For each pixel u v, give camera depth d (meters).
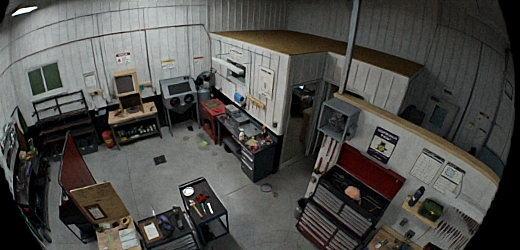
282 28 6.853
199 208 2.421
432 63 3.371
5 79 1.659
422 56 3.563
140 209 2.951
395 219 1.806
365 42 4.753
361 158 2.140
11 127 1.838
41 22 2.487
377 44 4.484
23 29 2.095
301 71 3.392
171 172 3.938
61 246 1.431
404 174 1.719
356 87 3.300
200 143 4.923
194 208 2.410
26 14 2.017
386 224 1.918
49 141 3.155
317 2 5.685
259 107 4.056
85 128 3.950
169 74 5.080
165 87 4.687
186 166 4.161
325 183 2.183
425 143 1.500
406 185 1.698
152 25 4.328
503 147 1.356
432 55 3.343
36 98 2.894
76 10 3.042
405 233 1.645
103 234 1.628
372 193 2.008
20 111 2.513
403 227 1.694
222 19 5.397
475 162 0.984
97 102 4.092
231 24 5.629
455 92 2.980
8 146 1.432
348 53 2.134
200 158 4.448
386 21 4.118
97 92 3.960
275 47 3.519
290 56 3.038
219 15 5.291
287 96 3.412
